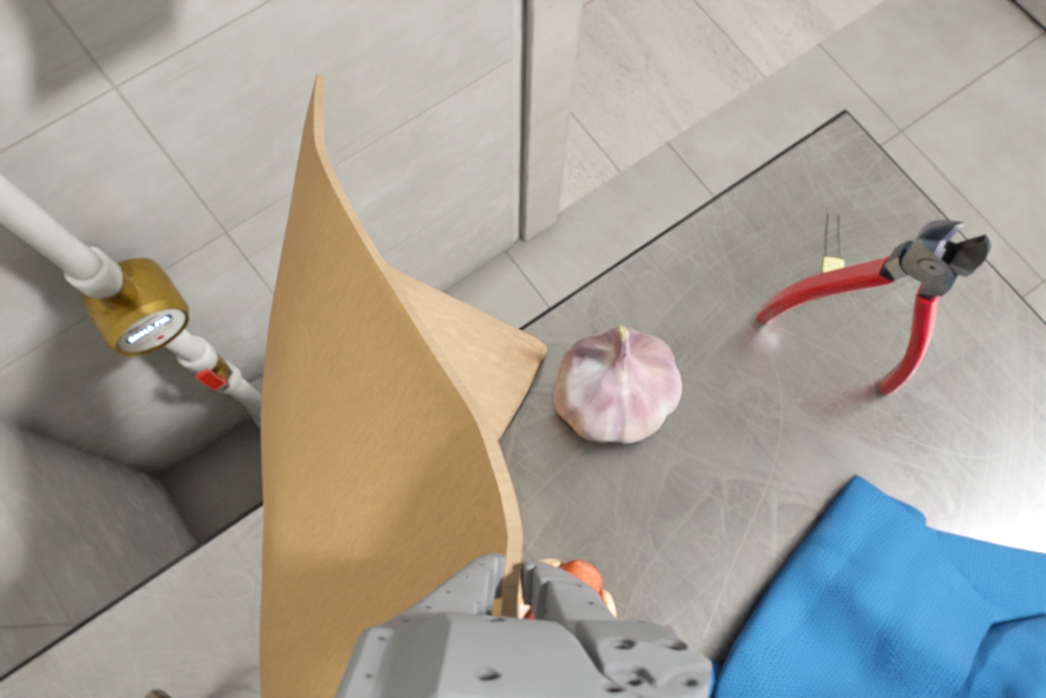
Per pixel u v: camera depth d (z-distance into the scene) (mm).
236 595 400
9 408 886
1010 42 1514
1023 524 411
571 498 413
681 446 421
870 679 367
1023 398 429
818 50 1507
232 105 713
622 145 1452
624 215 1417
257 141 773
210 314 979
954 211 1423
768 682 368
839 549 388
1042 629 379
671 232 452
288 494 333
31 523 809
